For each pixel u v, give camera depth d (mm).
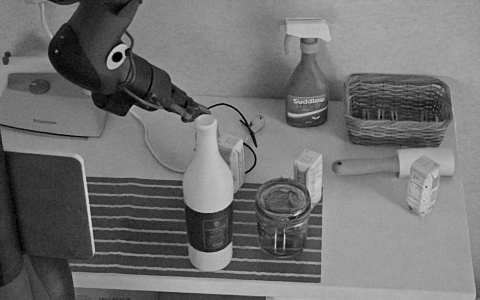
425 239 1886
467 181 2296
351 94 2142
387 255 1858
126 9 1736
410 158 1974
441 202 1957
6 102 2097
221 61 2152
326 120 2128
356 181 2002
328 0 2050
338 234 1897
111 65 1785
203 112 1983
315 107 2091
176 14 2093
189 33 2117
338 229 1907
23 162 1279
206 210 1737
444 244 1876
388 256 1856
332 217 1930
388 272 1827
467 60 2110
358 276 1821
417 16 2057
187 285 1824
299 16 2076
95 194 1979
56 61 1759
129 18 1763
